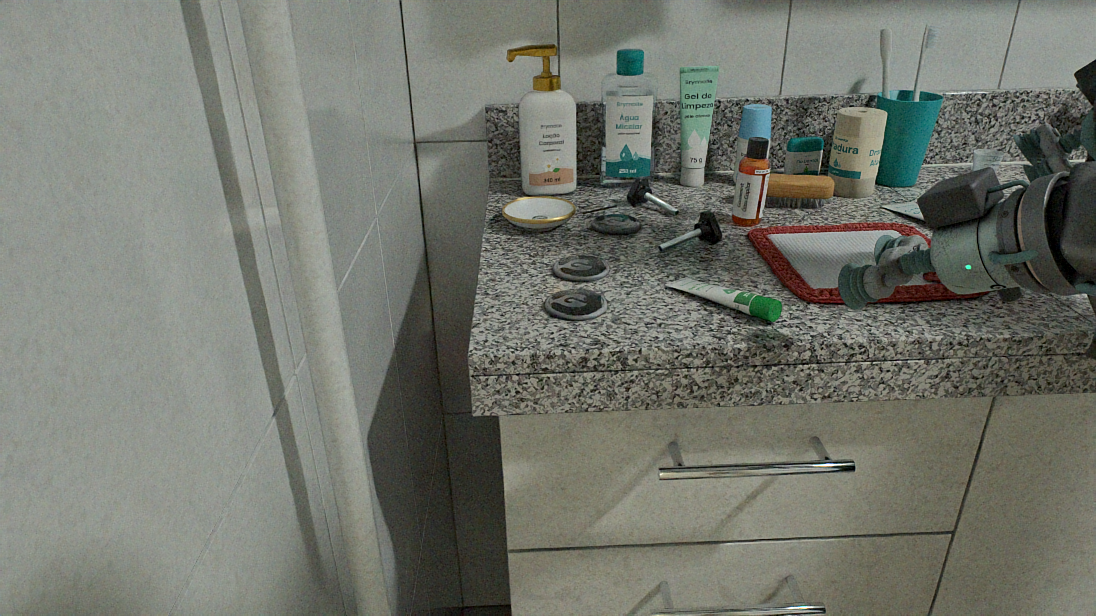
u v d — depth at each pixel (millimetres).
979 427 665
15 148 221
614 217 849
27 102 227
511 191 968
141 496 284
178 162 324
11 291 217
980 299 656
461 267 1096
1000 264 419
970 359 606
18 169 222
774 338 601
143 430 287
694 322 629
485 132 1007
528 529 701
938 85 999
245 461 386
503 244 800
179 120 326
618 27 952
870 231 800
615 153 941
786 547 723
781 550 724
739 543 719
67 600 238
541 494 682
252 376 400
